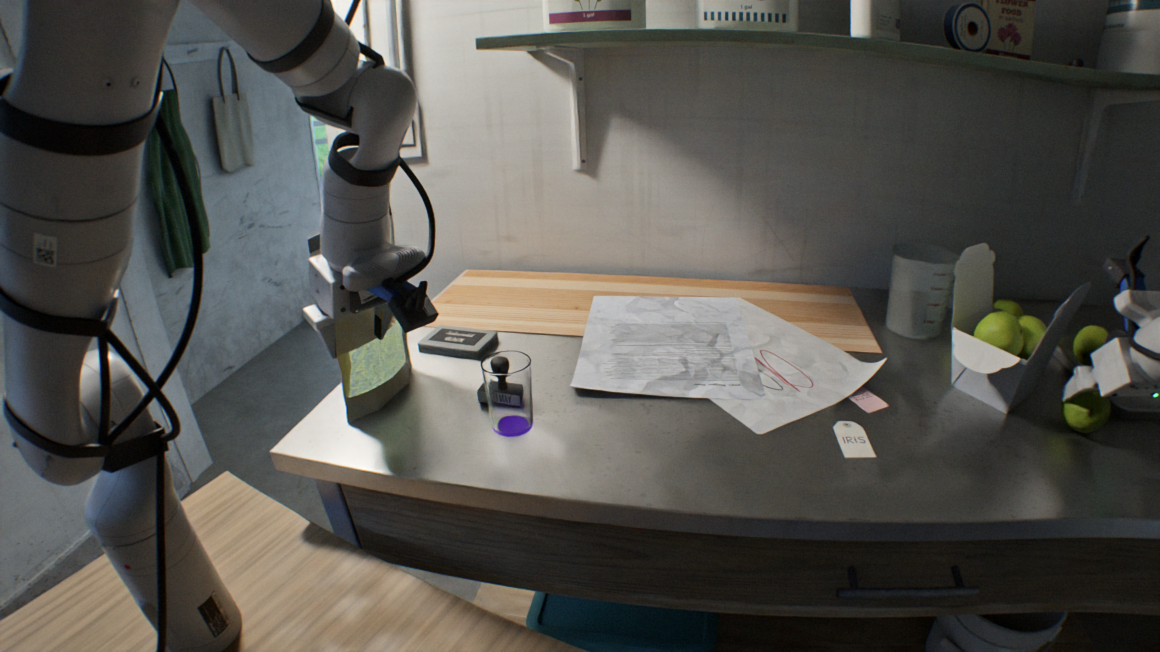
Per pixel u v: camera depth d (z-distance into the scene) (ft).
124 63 0.783
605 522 1.922
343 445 2.201
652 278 3.754
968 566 1.855
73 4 0.663
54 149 0.769
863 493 1.843
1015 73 2.423
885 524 1.713
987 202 3.180
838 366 2.645
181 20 6.829
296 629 1.738
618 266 3.888
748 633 3.769
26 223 0.822
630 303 3.387
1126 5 2.173
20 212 0.815
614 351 2.868
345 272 1.781
